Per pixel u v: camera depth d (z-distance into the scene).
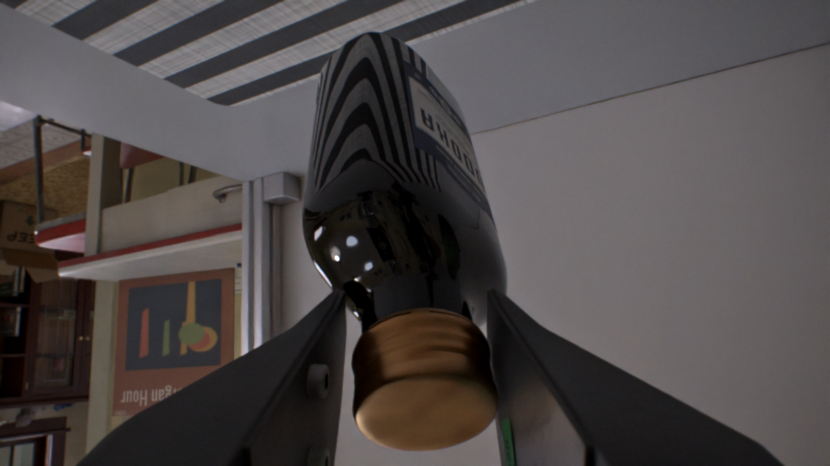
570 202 0.628
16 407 3.846
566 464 0.077
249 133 0.660
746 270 0.535
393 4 0.433
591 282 0.603
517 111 0.642
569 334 0.606
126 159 1.946
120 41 0.461
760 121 0.549
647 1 0.451
